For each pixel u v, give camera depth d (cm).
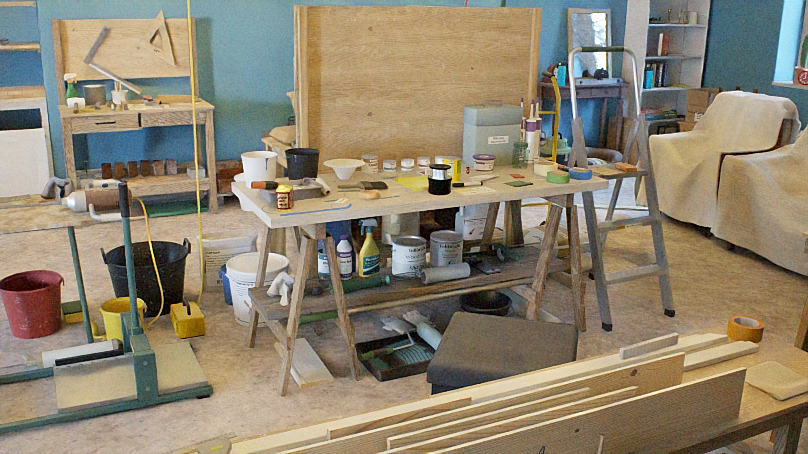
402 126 377.0
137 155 574.9
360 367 332.0
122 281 369.5
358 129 367.2
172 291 379.4
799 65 705.2
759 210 460.9
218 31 576.8
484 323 268.2
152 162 581.2
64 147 539.8
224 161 597.4
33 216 333.3
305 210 291.4
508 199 325.2
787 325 380.6
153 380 292.5
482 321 269.8
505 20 386.5
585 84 702.2
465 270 352.5
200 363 332.3
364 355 323.3
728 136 544.5
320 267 343.4
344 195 313.7
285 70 607.7
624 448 180.2
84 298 342.9
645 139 391.2
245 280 360.5
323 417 292.2
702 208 512.4
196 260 458.6
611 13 732.5
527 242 432.4
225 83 589.6
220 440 177.5
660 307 401.2
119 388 297.3
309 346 346.6
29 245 479.1
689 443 187.0
